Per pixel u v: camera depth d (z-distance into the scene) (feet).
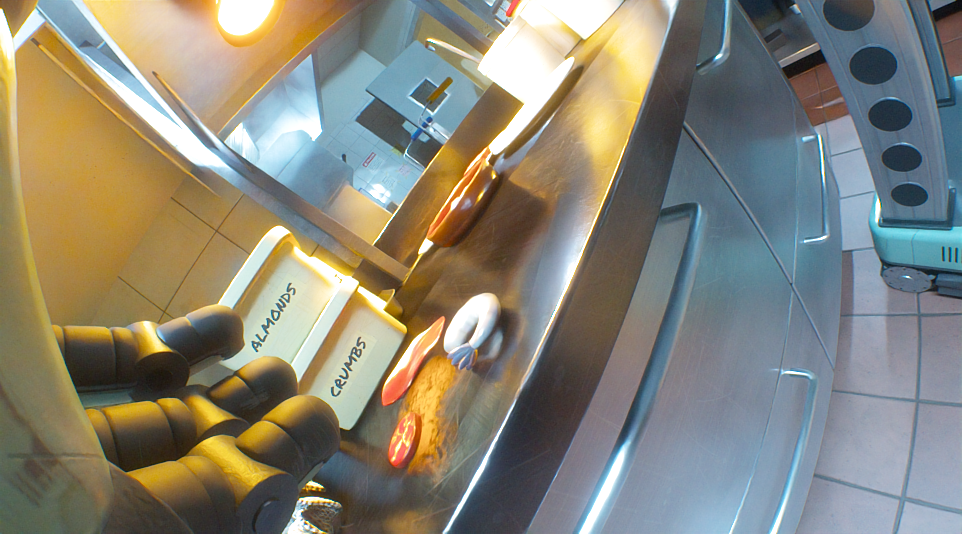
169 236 1.682
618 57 0.934
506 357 0.481
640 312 0.711
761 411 0.969
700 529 0.771
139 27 0.855
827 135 2.764
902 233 1.272
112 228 1.290
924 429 1.083
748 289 0.969
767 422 1.005
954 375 1.044
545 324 0.446
